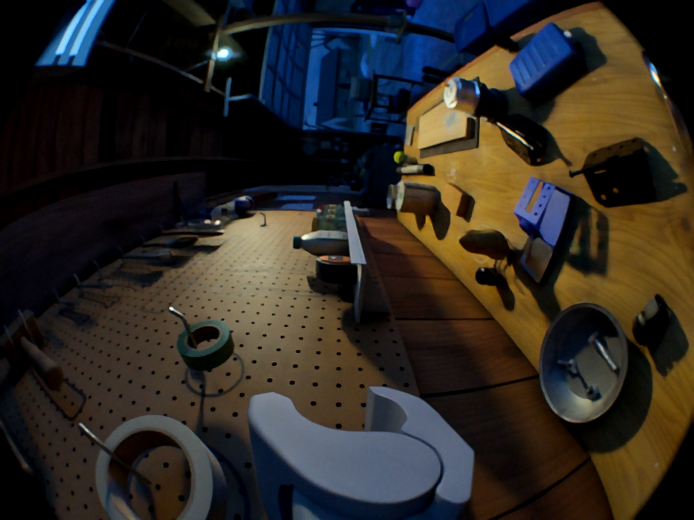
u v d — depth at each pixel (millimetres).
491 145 395
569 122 174
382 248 766
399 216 1207
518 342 327
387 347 297
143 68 681
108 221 500
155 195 744
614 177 114
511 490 121
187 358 179
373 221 1170
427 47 2303
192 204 1058
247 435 167
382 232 967
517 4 348
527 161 287
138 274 418
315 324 332
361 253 337
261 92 2217
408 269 617
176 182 874
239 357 256
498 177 389
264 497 80
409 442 76
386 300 408
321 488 51
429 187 714
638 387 77
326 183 4045
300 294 407
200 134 1806
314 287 434
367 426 149
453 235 610
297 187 3257
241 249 599
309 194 2253
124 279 389
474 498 126
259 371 241
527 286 319
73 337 192
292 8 2051
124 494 53
